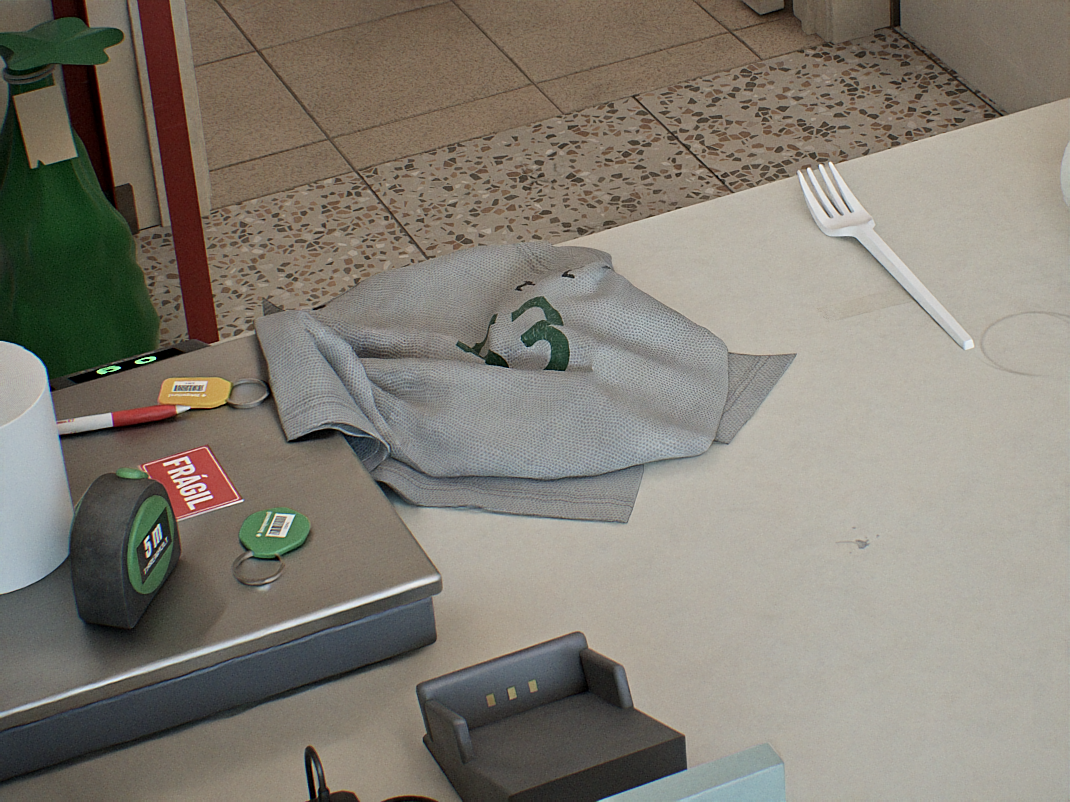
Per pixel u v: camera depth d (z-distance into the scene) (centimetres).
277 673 159.5
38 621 158.7
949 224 200.4
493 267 195.7
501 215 382.4
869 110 401.2
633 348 185.6
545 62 417.7
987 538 170.5
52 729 154.7
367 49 424.0
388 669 163.1
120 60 371.7
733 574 168.9
